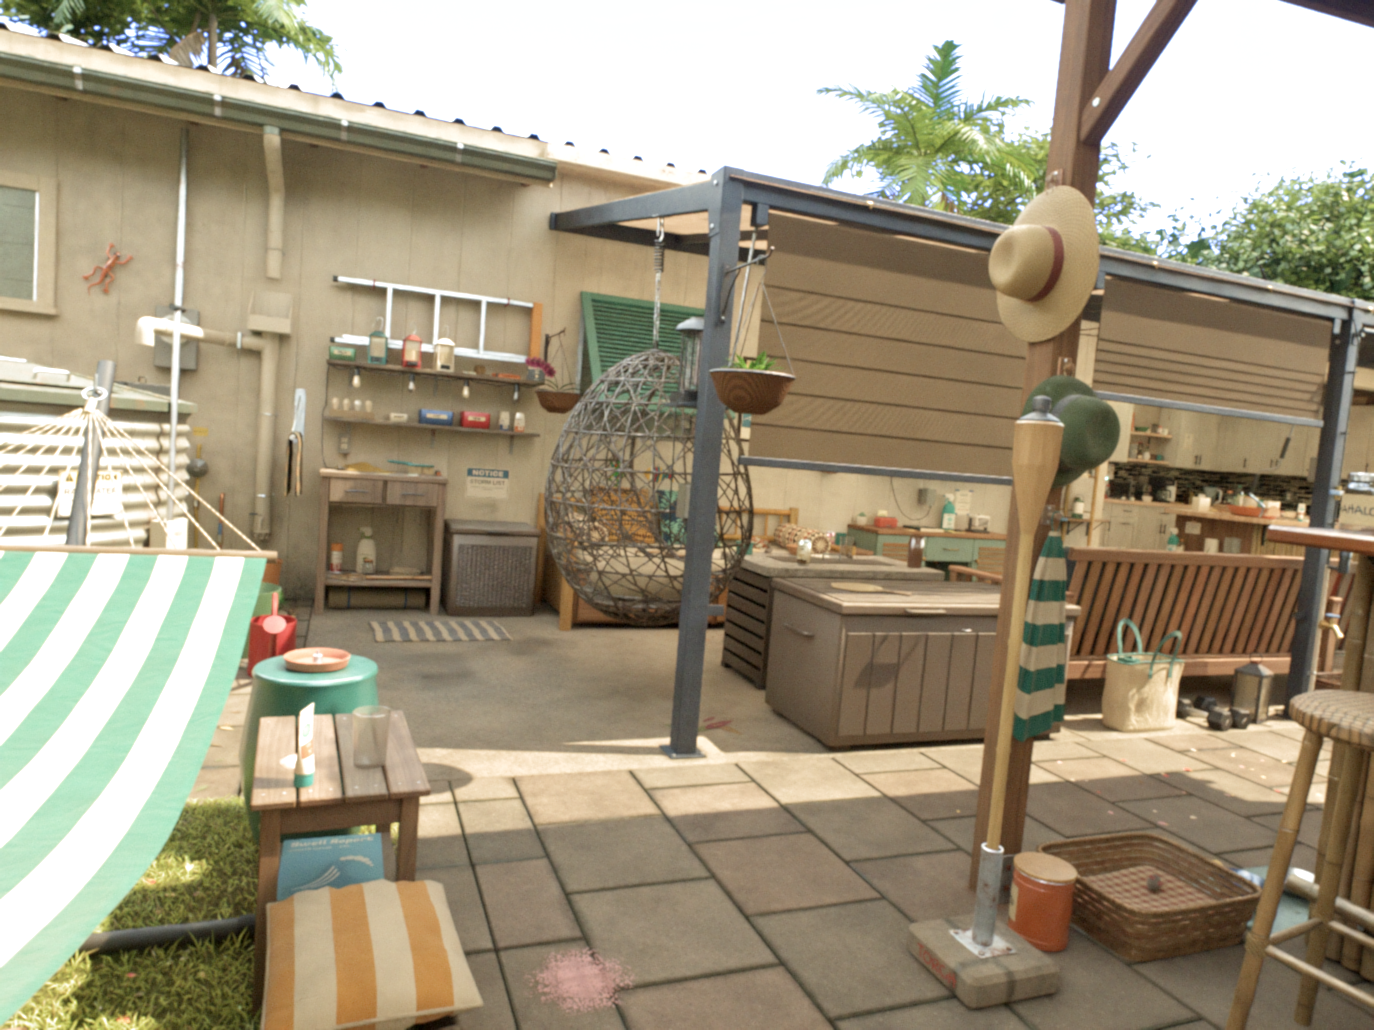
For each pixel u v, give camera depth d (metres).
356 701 2.282
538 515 5.870
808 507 6.672
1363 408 9.814
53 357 4.856
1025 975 1.880
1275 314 4.133
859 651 3.366
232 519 5.257
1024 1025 1.807
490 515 5.810
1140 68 2.031
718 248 3.078
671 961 1.930
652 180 5.819
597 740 3.311
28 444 3.263
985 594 3.844
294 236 5.227
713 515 3.171
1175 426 11.240
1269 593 4.570
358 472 5.121
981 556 6.786
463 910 2.065
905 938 2.102
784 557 4.495
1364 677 2.112
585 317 5.724
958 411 3.541
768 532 6.570
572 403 5.394
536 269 5.760
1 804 1.034
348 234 5.332
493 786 2.802
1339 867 1.818
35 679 1.433
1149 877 2.320
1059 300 2.152
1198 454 11.328
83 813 1.031
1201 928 2.125
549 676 4.140
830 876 2.384
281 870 1.896
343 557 5.505
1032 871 2.108
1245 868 2.642
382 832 2.124
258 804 1.589
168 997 1.680
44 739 1.249
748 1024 1.740
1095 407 2.078
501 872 2.260
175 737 1.309
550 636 4.970
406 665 4.127
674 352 5.858
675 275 6.108
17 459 3.246
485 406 5.728
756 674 4.236
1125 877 2.387
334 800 1.642
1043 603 2.200
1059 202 2.158
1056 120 2.213
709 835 2.578
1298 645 4.470
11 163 4.703
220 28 28.794
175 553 1.930
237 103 4.526
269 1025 1.237
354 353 5.178
